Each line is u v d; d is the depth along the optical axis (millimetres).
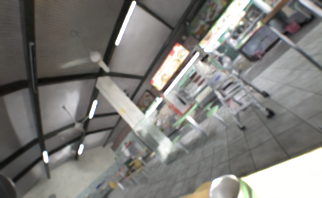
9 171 3505
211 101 5412
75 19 2281
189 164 2198
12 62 1941
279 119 1212
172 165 2882
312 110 948
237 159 1295
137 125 3379
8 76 2016
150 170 4032
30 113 3012
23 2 1332
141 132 3388
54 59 2541
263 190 201
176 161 2894
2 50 1703
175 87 7741
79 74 3426
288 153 861
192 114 6394
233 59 9144
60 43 2396
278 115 1269
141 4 2999
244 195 126
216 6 3736
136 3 2865
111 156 9776
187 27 4334
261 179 221
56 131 4403
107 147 10123
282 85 1632
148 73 5465
